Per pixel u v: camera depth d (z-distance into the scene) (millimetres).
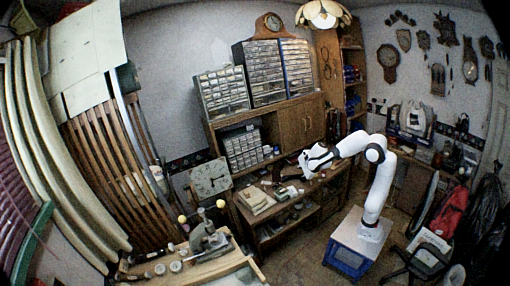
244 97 1176
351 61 1760
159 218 695
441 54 694
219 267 541
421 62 957
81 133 446
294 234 1592
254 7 1213
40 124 258
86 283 272
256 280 511
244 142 1271
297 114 1380
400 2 796
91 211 425
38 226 170
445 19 412
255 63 1113
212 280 524
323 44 1475
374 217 799
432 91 938
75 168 425
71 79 364
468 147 642
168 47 1060
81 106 416
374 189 749
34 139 240
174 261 553
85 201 409
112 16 360
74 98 391
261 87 1222
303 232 1586
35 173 240
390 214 1377
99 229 481
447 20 396
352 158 1500
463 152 659
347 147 826
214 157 1340
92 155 488
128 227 630
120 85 508
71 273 233
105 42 388
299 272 1185
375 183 748
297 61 1253
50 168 318
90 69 395
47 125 310
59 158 330
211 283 516
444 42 563
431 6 508
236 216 1230
